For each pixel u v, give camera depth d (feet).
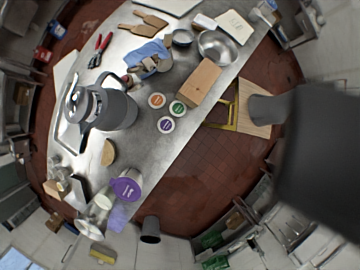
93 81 0.998
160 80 1.151
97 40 0.664
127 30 0.714
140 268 3.144
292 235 2.184
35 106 2.389
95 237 1.413
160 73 1.109
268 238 3.287
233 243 3.774
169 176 4.855
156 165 1.578
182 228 6.487
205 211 6.008
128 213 1.903
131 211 1.884
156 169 1.600
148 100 1.205
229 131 4.339
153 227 4.830
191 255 5.401
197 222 6.376
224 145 4.561
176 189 5.149
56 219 5.013
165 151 1.515
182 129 1.426
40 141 3.254
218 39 0.783
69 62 1.443
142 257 3.806
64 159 1.360
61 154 1.315
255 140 4.613
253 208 5.519
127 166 1.542
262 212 4.706
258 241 3.700
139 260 3.550
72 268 1.380
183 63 1.067
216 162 4.828
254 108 1.473
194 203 5.625
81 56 0.751
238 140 4.531
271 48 2.350
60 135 1.187
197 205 5.713
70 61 1.439
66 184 1.464
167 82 1.170
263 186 5.075
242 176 5.347
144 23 0.690
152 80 1.140
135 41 0.835
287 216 3.016
